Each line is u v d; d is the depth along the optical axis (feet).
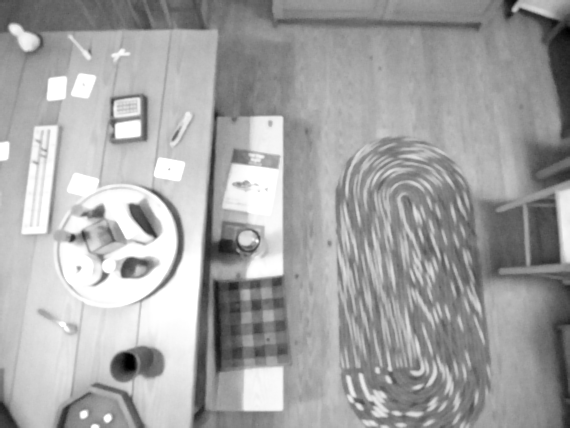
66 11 6.835
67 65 3.742
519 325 5.462
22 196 3.407
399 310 5.504
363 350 5.371
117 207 2.850
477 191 5.961
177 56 3.756
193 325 3.130
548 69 6.506
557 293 5.570
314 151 6.132
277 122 4.648
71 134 3.554
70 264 2.883
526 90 6.403
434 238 5.760
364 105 6.332
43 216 3.292
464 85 6.423
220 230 4.322
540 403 5.200
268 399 3.889
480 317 5.474
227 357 3.858
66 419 2.931
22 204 3.389
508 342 5.405
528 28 6.717
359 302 5.534
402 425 5.129
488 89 6.407
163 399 2.991
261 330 3.910
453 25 6.661
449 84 6.429
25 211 3.304
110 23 4.497
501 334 5.432
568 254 4.255
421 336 5.414
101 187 3.425
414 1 5.959
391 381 5.269
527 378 5.283
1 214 3.366
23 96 3.659
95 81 3.693
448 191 5.941
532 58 6.561
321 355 5.377
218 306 4.044
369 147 6.125
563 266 4.231
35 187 3.358
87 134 3.553
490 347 5.390
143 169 3.466
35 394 2.997
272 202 4.387
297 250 5.743
